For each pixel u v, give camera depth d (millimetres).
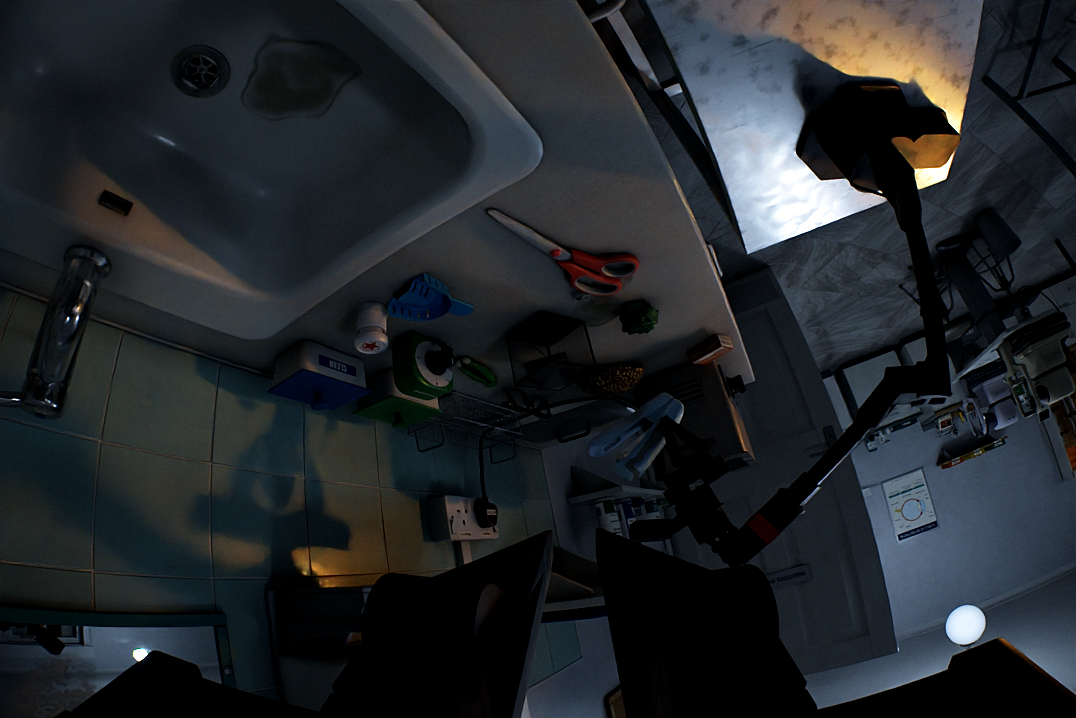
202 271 381
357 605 428
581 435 1040
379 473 735
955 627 1832
